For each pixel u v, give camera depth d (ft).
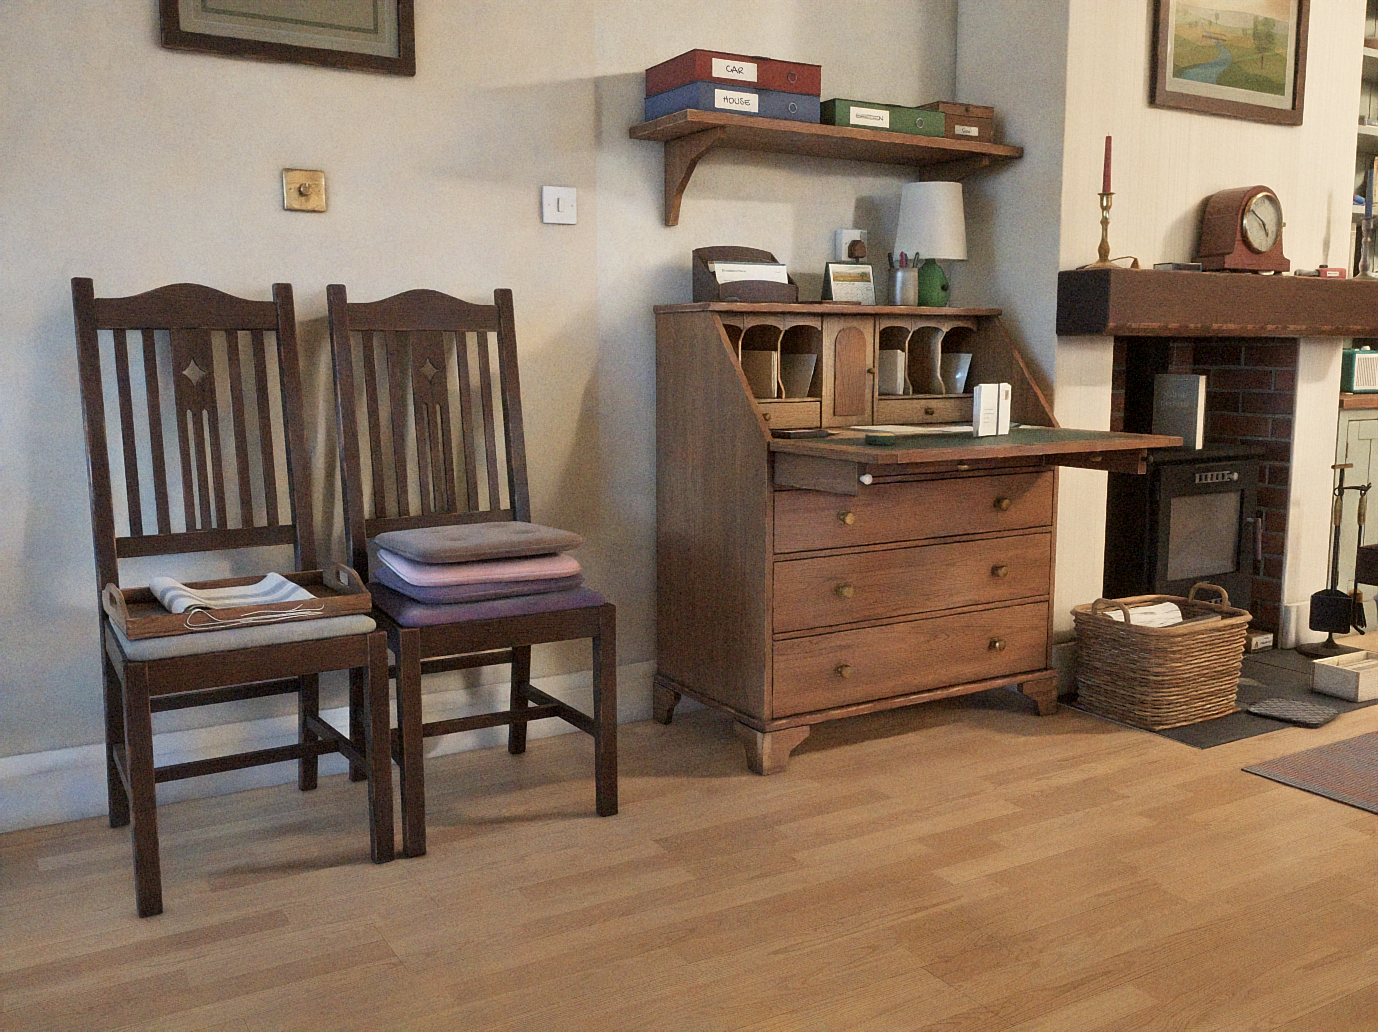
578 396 9.970
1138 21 10.829
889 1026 5.791
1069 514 11.099
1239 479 12.205
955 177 11.102
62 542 8.155
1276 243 11.426
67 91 7.871
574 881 7.370
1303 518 12.935
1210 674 10.366
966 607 10.114
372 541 8.418
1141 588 11.777
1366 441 13.406
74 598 8.231
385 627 7.892
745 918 6.890
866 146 10.331
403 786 7.665
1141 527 11.727
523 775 9.202
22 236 7.835
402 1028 5.777
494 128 9.350
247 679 7.066
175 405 8.122
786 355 10.678
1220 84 11.427
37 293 7.915
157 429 8.028
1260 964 6.371
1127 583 11.915
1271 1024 5.805
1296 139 12.150
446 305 9.046
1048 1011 5.921
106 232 8.078
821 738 10.070
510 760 9.538
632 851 7.809
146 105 8.113
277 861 7.661
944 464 9.809
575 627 8.113
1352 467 12.608
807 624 9.284
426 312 8.970
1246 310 11.131
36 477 8.033
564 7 9.527
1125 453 9.680
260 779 8.948
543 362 9.778
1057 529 11.041
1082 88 10.573
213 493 8.609
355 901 7.106
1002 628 10.356
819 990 6.116
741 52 10.381
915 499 9.694
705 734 10.177
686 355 9.779
